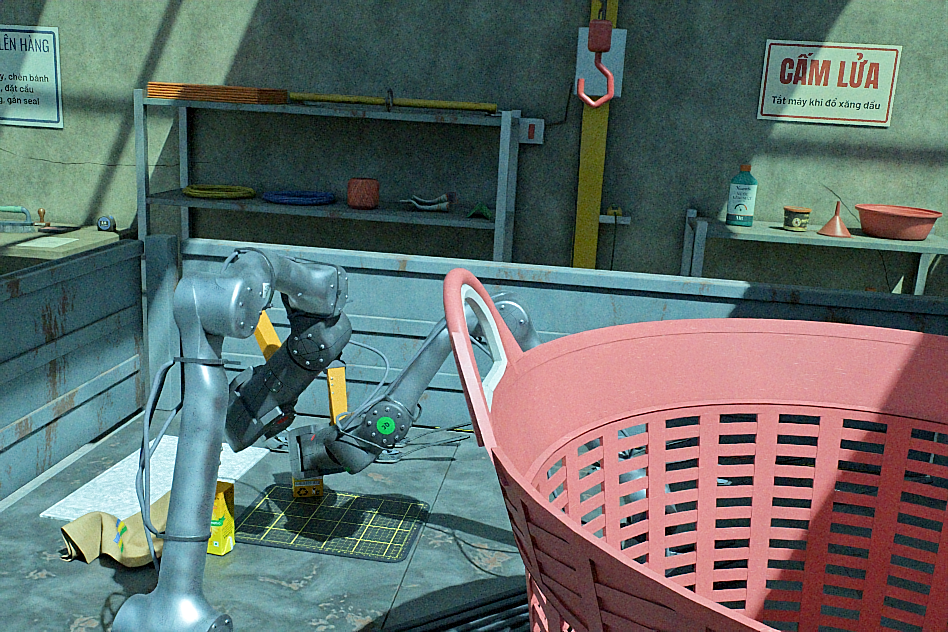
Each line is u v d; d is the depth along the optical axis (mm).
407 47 3681
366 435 1293
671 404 972
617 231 3737
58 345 1624
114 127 3924
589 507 896
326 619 1235
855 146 3538
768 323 1012
